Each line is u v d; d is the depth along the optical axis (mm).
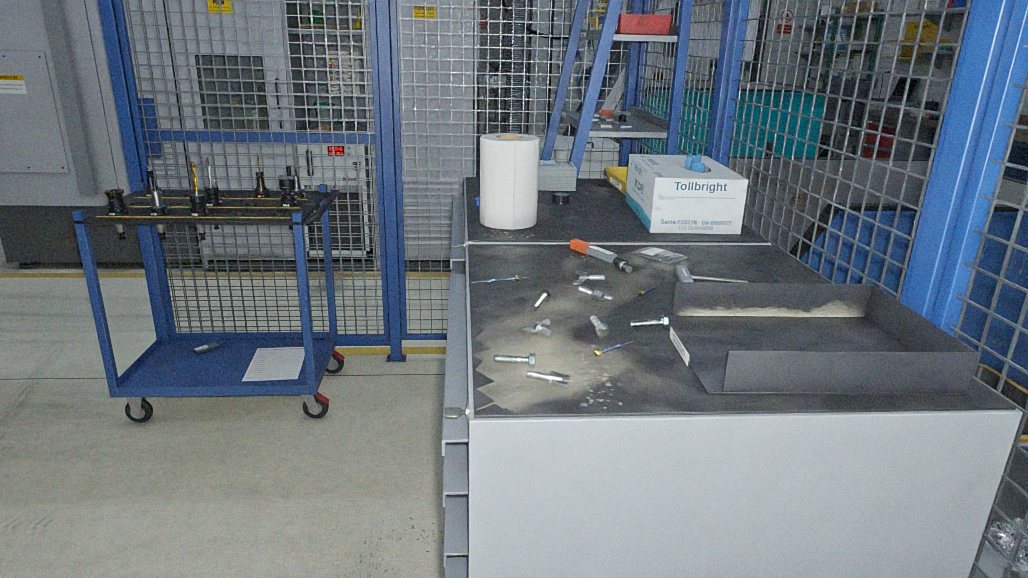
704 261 1393
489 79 4402
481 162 1568
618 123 2365
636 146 2858
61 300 3770
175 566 1932
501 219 1570
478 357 952
